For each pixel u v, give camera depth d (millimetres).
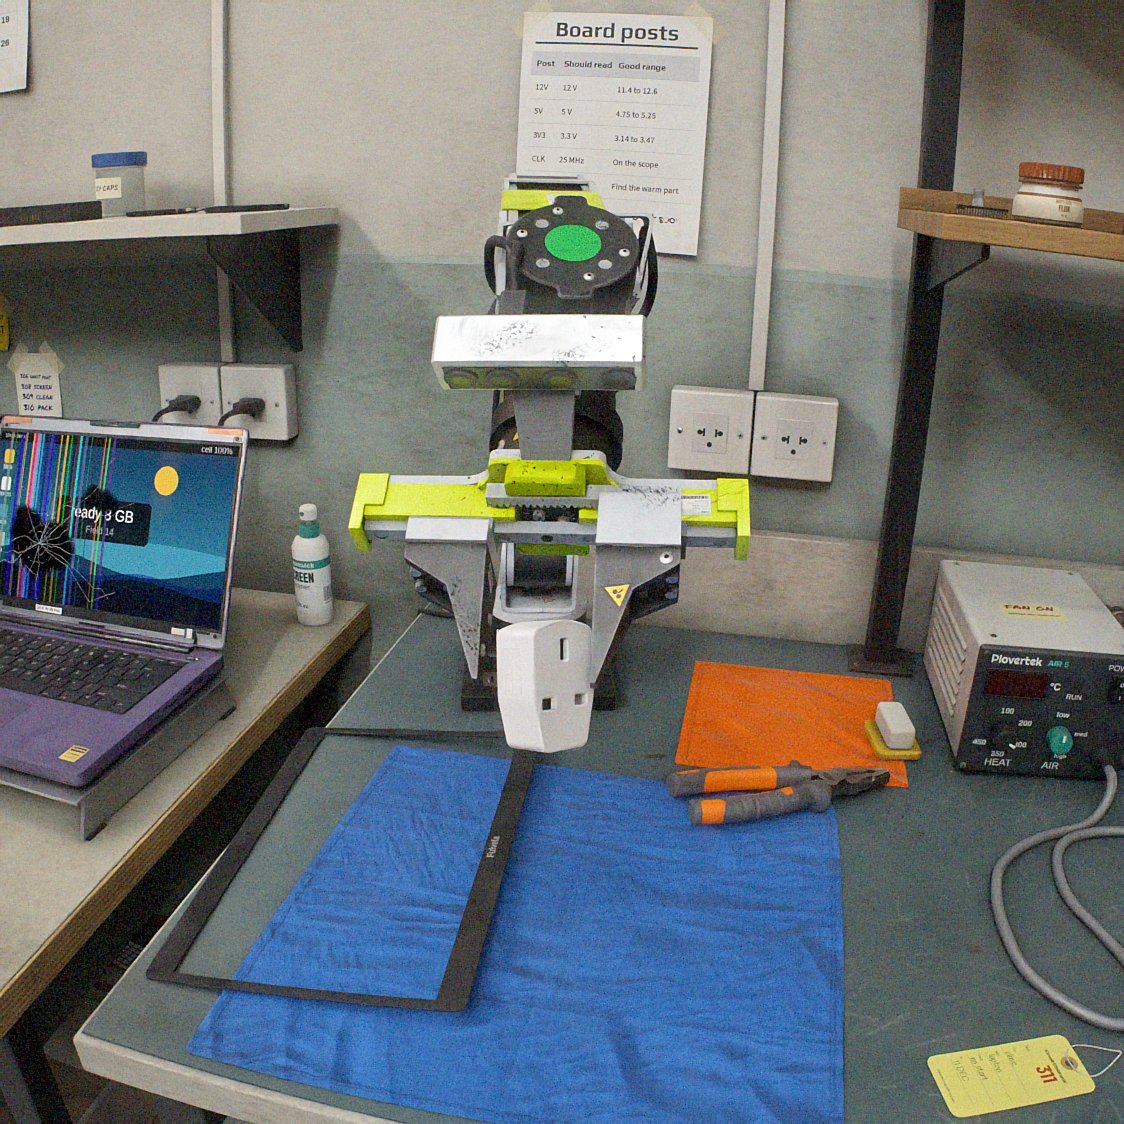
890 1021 565
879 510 1042
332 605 1134
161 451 940
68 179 1086
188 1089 516
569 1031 560
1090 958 606
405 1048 542
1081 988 580
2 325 1172
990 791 802
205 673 889
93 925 676
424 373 1089
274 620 1136
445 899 670
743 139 936
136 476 945
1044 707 787
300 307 1072
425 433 1114
